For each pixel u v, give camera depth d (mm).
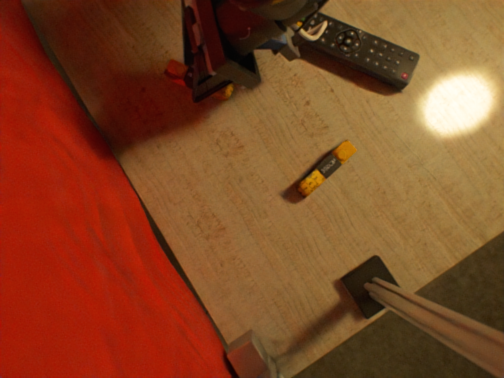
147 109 392
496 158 384
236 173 382
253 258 370
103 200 281
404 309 259
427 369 1051
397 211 377
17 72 272
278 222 375
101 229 252
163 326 248
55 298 163
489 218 376
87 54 400
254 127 389
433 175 382
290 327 361
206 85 350
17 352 125
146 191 380
